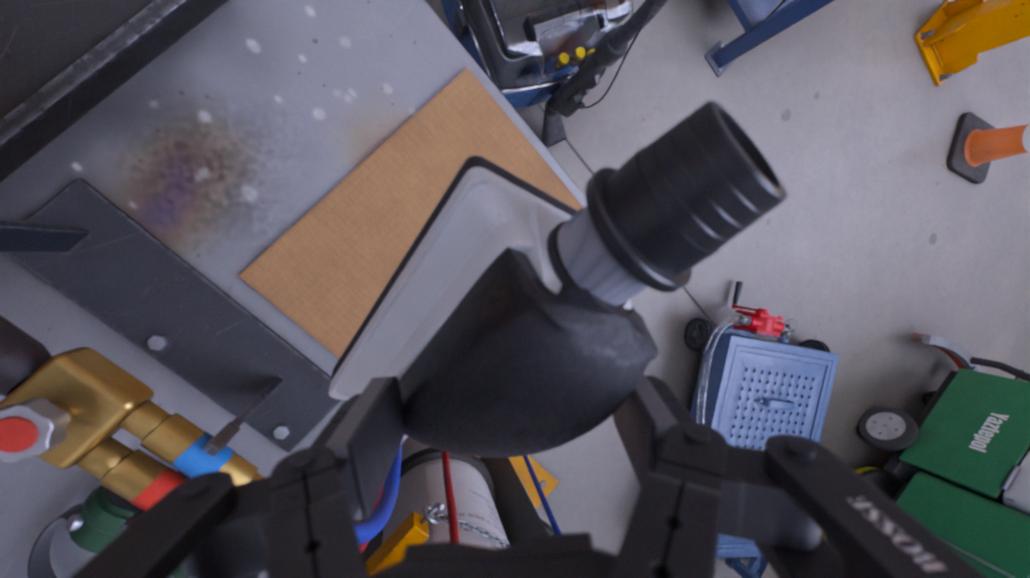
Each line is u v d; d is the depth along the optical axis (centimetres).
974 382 168.9
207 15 34.2
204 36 34.5
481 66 102.2
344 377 16.5
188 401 37.0
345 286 39.3
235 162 36.1
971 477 150.4
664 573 5.4
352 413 10.6
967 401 166.4
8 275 32.5
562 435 10.4
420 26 39.2
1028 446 145.4
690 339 151.6
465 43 105.1
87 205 33.0
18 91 31.4
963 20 163.4
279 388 38.5
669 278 9.1
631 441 11.2
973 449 155.2
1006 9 150.7
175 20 32.3
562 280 10.1
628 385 10.2
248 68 35.6
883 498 6.9
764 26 123.9
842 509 6.7
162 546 6.8
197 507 7.6
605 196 9.1
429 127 40.0
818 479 7.4
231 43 35.1
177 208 35.3
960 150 184.1
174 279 35.2
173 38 33.5
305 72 36.9
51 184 32.7
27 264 32.3
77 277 33.3
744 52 134.5
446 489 70.7
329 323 39.3
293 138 37.2
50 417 18.3
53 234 30.1
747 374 142.2
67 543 35.6
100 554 6.7
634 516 6.2
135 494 21.5
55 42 31.7
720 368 139.8
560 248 10.2
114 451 21.6
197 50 34.5
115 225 33.7
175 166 34.9
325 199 38.1
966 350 187.0
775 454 8.0
